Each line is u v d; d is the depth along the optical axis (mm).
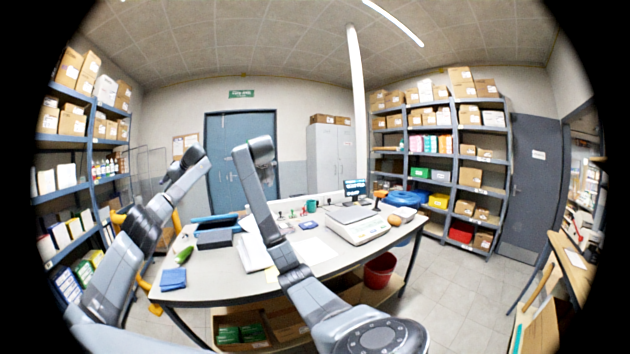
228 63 1802
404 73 2324
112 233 446
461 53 1012
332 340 126
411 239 2189
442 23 662
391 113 2796
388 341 86
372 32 1316
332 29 1345
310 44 1704
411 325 99
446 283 1106
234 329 621
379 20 1036
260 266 562
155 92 1351
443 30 773
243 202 2763
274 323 641
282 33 1370
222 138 2392
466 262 1275
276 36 1416
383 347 80
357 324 148
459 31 619
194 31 738
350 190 1371
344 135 2951
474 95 1094
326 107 3156
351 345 97
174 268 413
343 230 817
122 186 951
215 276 480
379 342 89
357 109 1437
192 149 476
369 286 1113
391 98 2437
